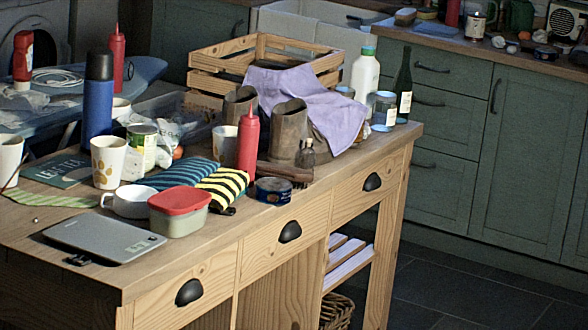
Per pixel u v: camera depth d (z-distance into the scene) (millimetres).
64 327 2413
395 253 3654
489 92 4561
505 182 4625
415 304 4402
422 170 4790
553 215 4551
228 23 5064
